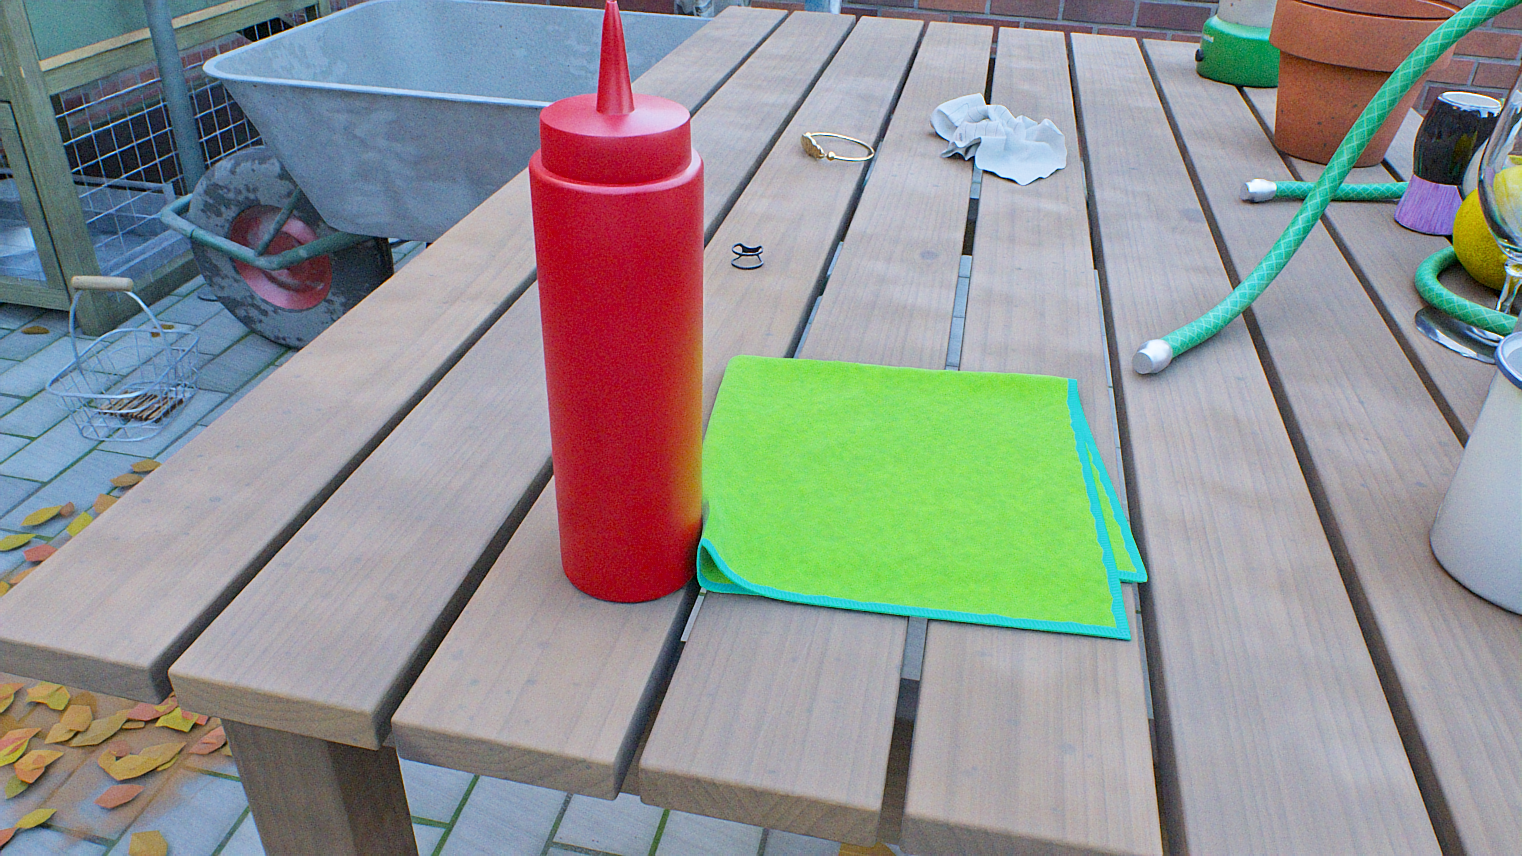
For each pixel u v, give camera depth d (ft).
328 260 6.575
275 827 1.619
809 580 1.387
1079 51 4.053
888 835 1.400
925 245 2.376
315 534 1.444
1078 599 1.373
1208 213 2.679
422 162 5.178
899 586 1.383
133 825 3.853
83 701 4.290
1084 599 1.373
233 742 1.532
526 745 1.156
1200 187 2.814
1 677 4.383
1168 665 1.288
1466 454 1.422
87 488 5.577
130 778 4.035
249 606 1.320
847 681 1.250
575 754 1.147
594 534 1.298
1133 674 1.274
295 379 1.792
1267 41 3.598
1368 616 1.397
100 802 3.892
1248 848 1.069
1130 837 1.078
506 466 1.597
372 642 1.276
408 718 1.179
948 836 1.100
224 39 12.145
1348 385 1.898
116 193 8.165
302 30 5.870
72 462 5.788
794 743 1.168
